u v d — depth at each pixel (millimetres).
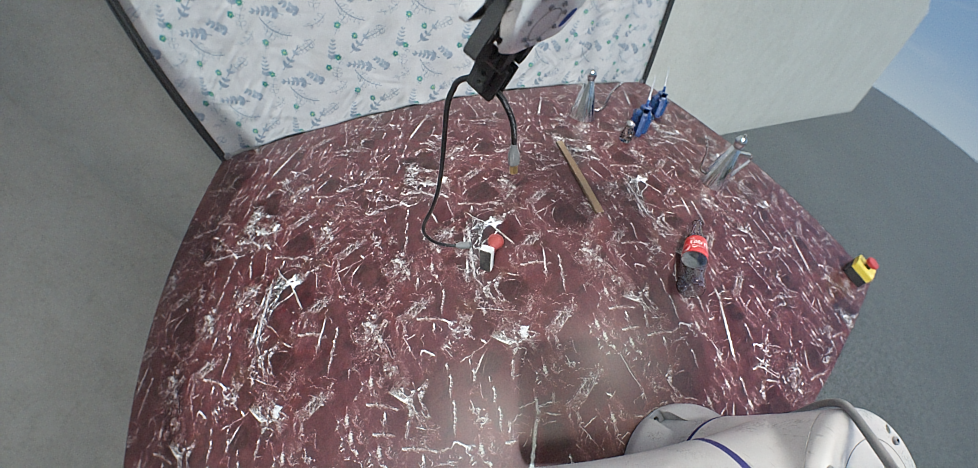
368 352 369
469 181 638
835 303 473
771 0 1255
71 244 346
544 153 735
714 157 830
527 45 162
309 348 354
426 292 449
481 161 691
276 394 297
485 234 541
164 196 682
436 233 532
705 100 1871
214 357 304
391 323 405
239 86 544
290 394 303
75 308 323
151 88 455
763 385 361
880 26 2234
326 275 444
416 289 450
